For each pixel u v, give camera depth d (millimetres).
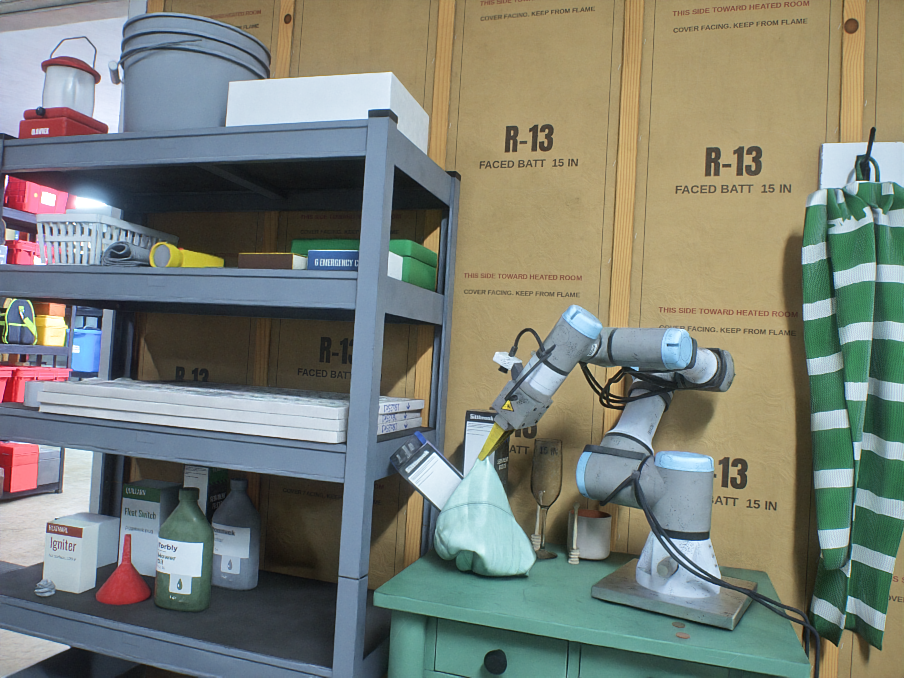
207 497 1503
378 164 1123
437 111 1540
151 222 1767
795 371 1302
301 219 1634
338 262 1230
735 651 897
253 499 1633
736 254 1342
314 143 1167
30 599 1315
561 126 1458
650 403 1231
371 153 1128
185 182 1599
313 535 1584
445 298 1462
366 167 1130
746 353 1329
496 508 1147
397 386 1541
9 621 1319
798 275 1308
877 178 1212
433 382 1497
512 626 982
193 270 1225
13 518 4140
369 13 1605
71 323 4924
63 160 1332
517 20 1498
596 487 1167
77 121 1416
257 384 1644
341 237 1599
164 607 1312
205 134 1232
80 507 4528
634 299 1399
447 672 1046
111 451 1260
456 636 1045
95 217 1377
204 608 1316
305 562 1587
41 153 1350
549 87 1470
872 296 1173
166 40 1340
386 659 1250
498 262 1485
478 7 1527
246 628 1251
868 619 1210
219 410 1185
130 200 1746
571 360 1082
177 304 1699
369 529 1128
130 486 1522
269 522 1623
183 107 1348
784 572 1290
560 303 1441
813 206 1204
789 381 1304
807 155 1314
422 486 1152
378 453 1171
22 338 4606
